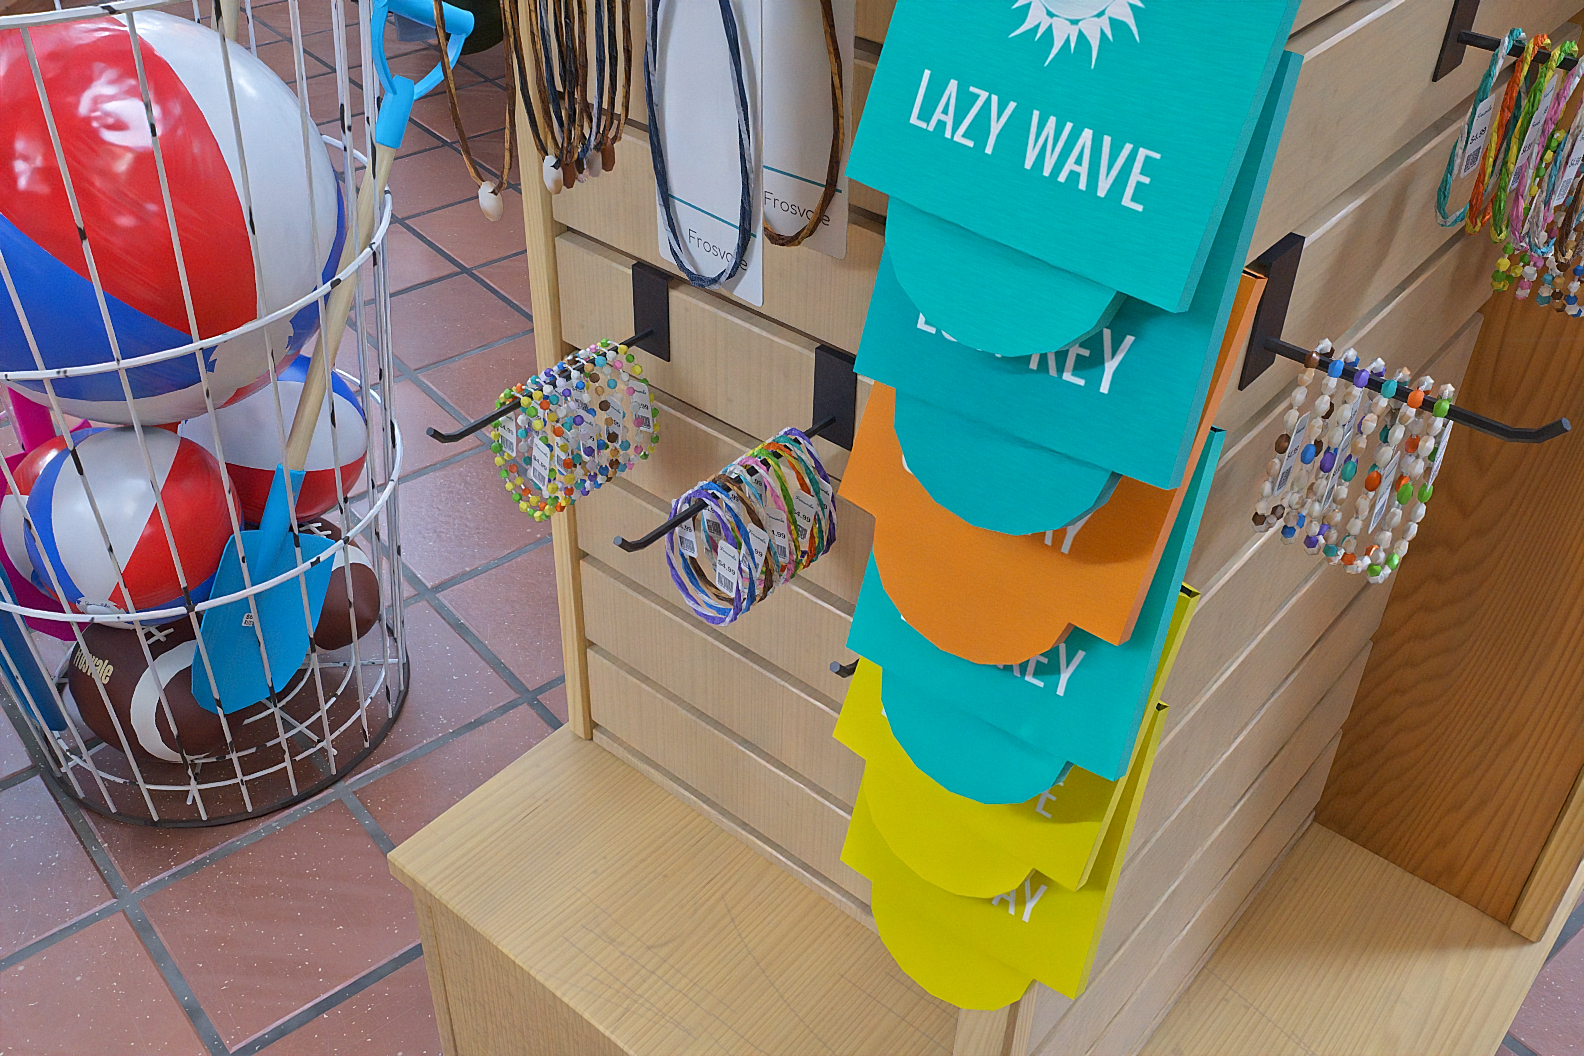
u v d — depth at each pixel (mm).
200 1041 1221
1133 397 377
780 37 613
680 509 712
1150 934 784
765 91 632
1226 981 934
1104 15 348
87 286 1093
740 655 913
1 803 1412
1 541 1436
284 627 1325
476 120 2671
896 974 932
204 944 1294
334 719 1508
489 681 1557
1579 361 780
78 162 1073
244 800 1422
